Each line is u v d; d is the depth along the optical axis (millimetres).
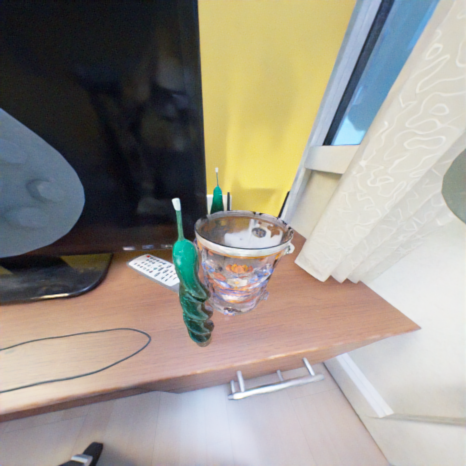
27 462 364
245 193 512
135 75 154
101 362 193
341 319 253
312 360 371
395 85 190
